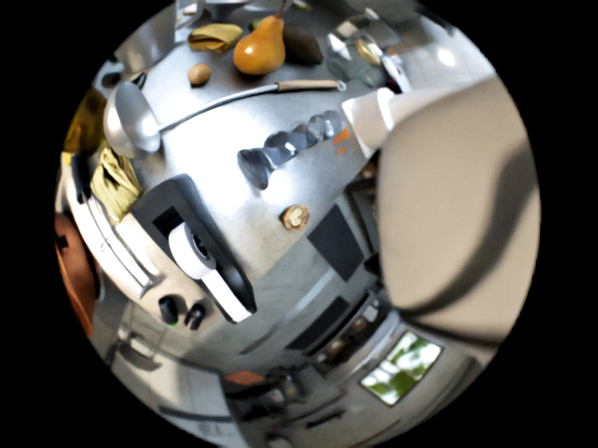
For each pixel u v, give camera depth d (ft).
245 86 0.436
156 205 0.233
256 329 3.834
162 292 0.376
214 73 0.344
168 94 0.269
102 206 0.177
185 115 0.332
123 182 0.204
